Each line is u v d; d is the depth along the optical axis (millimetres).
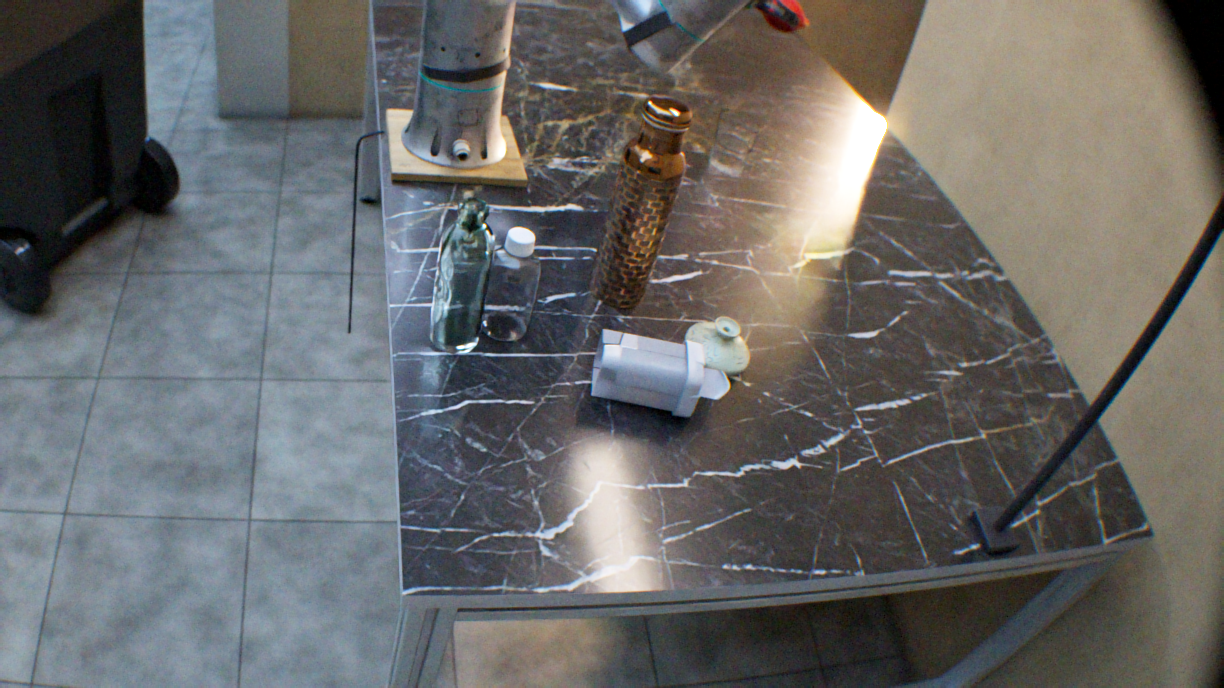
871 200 1225
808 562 737
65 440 1812
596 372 902
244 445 1822
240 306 2122
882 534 759
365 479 1771
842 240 1125
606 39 1573
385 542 1668
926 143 1390
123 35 1863
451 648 1514
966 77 1210
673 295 1000
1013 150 1108
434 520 767
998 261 1198
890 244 1135
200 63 3113
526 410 861
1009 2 1017
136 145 2142
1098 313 927
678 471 812
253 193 2469
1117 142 821
